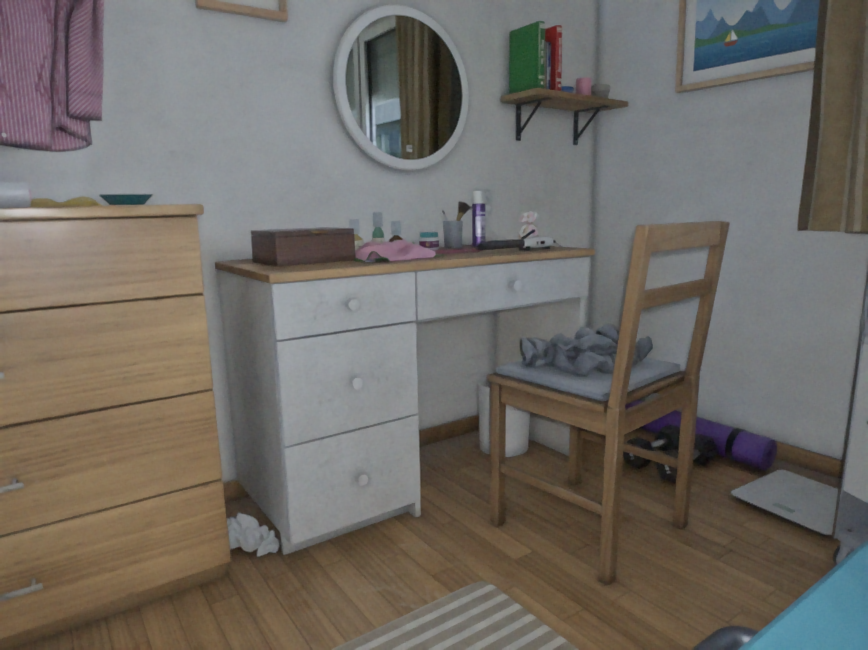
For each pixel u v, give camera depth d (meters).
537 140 2.389
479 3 2.126
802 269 1.953
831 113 1.604
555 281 1.898
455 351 2.313
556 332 2.124
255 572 1.485
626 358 1.287
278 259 1.531
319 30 1.805
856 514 1.418
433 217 2.156
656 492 1.865
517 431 2.143
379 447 1.603
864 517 1.426
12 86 1.306
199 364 1.293
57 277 1.113
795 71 1.869
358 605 1.355
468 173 2.216
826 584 0.361
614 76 2.460
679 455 1.624
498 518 1.679
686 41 2.168
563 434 2.160
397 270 1.533
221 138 1.691
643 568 1.473
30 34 1.301
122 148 1.550
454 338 2.300
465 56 2.127
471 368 2.374
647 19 2.299
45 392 1.130
